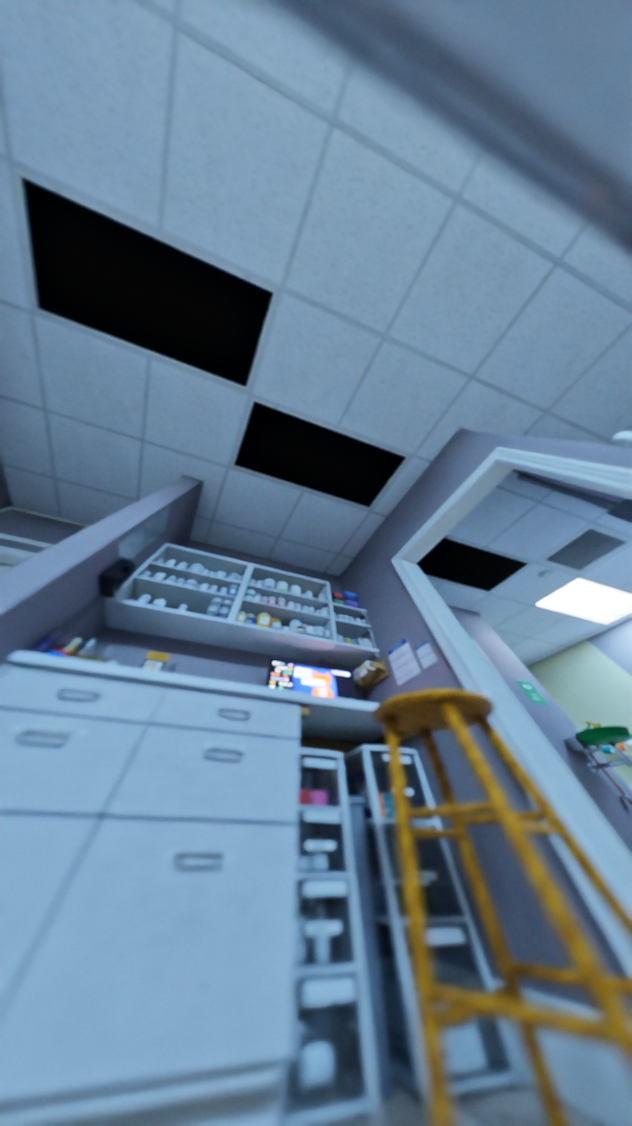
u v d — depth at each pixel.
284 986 0.553
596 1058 0.548
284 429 1.990
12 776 0.680
